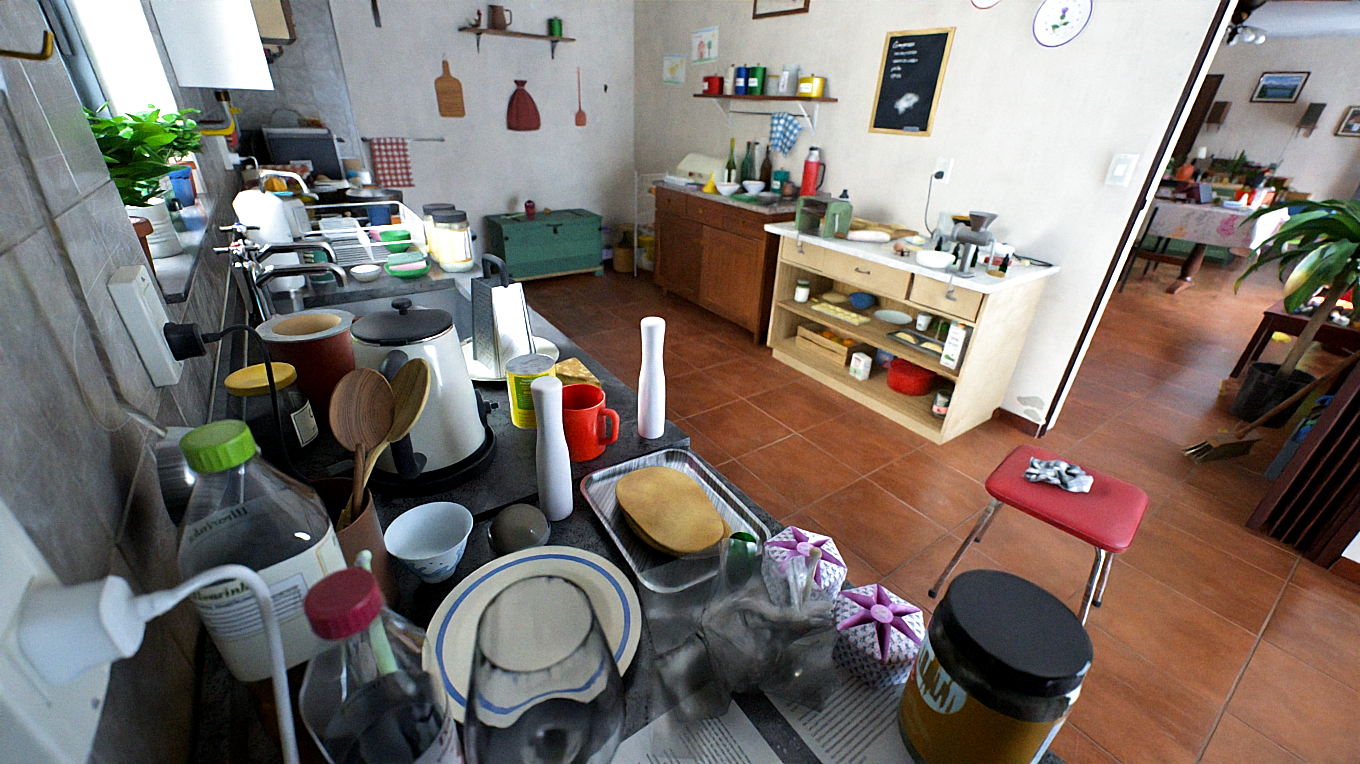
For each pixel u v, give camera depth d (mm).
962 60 2403
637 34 4325
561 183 4521
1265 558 1878
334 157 2829
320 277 1450
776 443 2397
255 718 461
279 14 1724
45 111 485
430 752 327
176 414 605
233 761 401
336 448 794
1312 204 2422
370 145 3655
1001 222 2429
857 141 2929
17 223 379
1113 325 3961
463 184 4088
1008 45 2245
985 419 2640
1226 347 3659
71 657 233
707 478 763
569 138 4408
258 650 356
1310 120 7653
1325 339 2892
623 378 2897
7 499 286
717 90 3517
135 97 1201
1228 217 4238
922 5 2487
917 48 2541
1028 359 2473
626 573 619
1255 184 4418
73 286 354
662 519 662
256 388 690
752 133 3552
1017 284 2172
